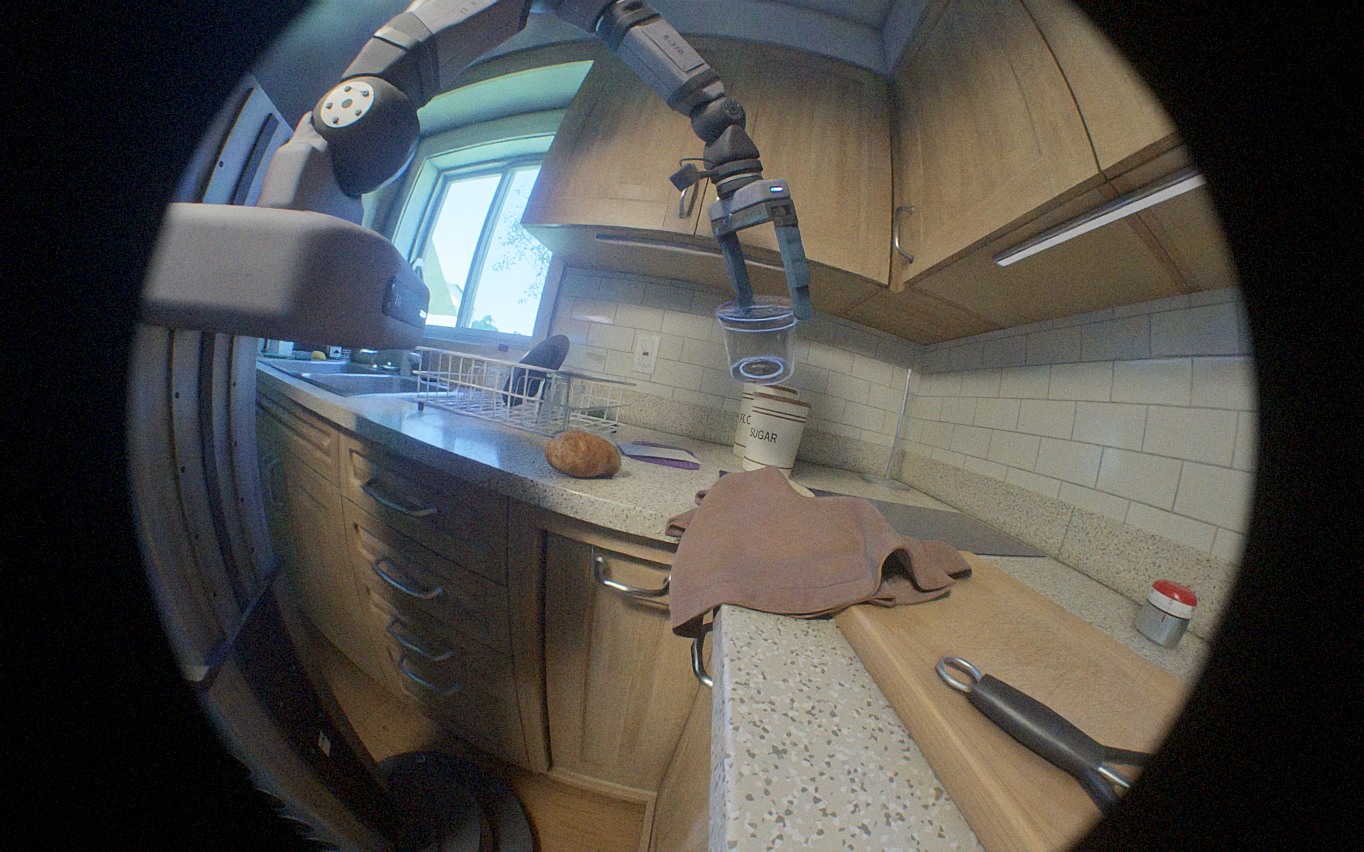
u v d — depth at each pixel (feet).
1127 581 0.553
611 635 1.350
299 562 1.514
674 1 1.700
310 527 1.431
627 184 2.021
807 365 3.088
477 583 1.302
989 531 1.484
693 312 3.110
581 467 1.253
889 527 0.665
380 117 0.352
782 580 0.714
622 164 2.005
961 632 0.462
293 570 1.539
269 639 0.395
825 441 3.103
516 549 1.267
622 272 3.110
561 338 2.180
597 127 1.977
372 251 0.414
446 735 1.630
